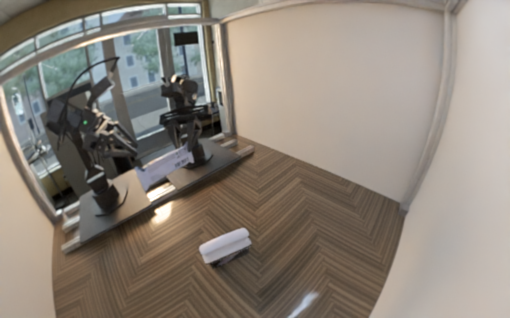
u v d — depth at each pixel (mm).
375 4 380
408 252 323
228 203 725
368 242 492
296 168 901
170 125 444
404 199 555
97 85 247
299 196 729
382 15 386
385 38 424
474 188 129
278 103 919
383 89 518
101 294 346
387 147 588
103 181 646
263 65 878
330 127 757
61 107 226
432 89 373
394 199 626
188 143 440
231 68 1059
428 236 248
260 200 729
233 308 372
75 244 471
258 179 848
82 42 467
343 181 780
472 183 139
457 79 250
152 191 808
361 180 732
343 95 651
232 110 1228
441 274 128
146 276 439
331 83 666
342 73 612
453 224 162
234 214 673
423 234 282
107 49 1783
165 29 2254
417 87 415
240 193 773
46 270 311
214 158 967
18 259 185
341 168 794
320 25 574
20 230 263
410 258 287
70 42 423
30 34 749
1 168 239
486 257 52
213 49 2885
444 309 73
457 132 244
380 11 383
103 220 587
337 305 342
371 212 599
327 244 520
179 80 536
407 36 361
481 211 94
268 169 911
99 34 514
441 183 287
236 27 879
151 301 369
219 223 637
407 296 188
